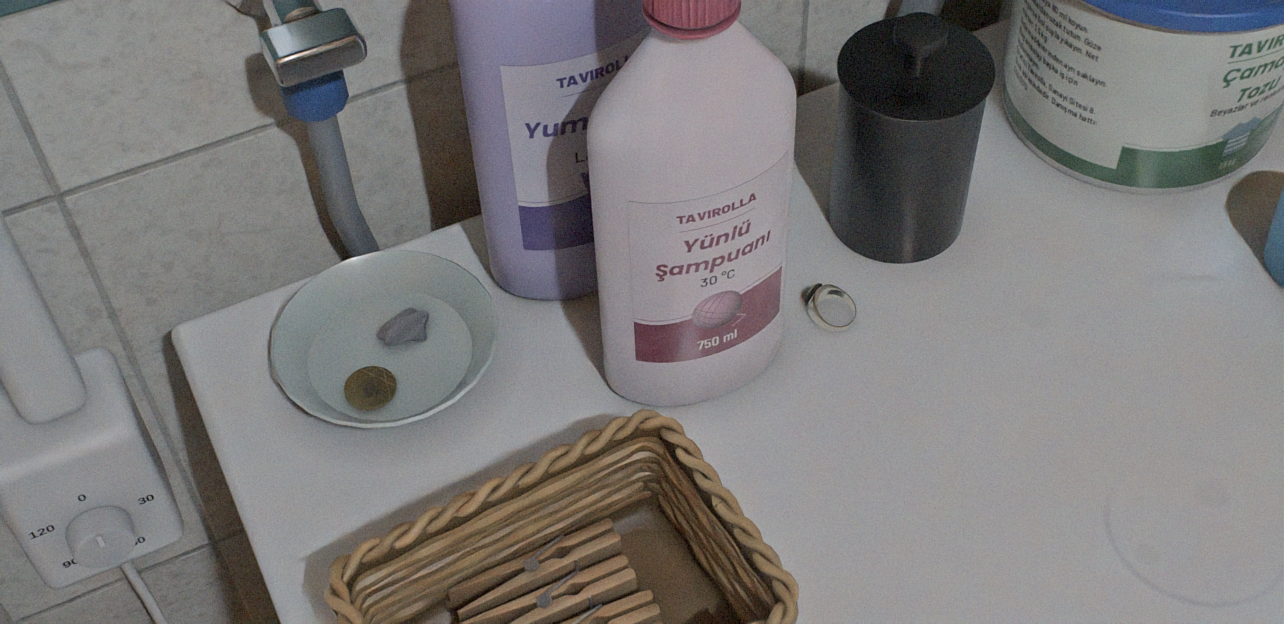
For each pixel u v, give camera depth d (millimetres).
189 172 766
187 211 782
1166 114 746
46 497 737
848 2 893
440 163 836
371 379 725
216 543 974
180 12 702
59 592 940
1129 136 762
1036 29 762
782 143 620
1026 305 750
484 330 733
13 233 745
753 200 628
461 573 638
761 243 652
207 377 736
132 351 831
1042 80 775
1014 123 819
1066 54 749
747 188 621
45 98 702
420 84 792
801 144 822
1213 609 646
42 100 703
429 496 691
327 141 739
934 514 678
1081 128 773
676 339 676
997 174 804
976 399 716
